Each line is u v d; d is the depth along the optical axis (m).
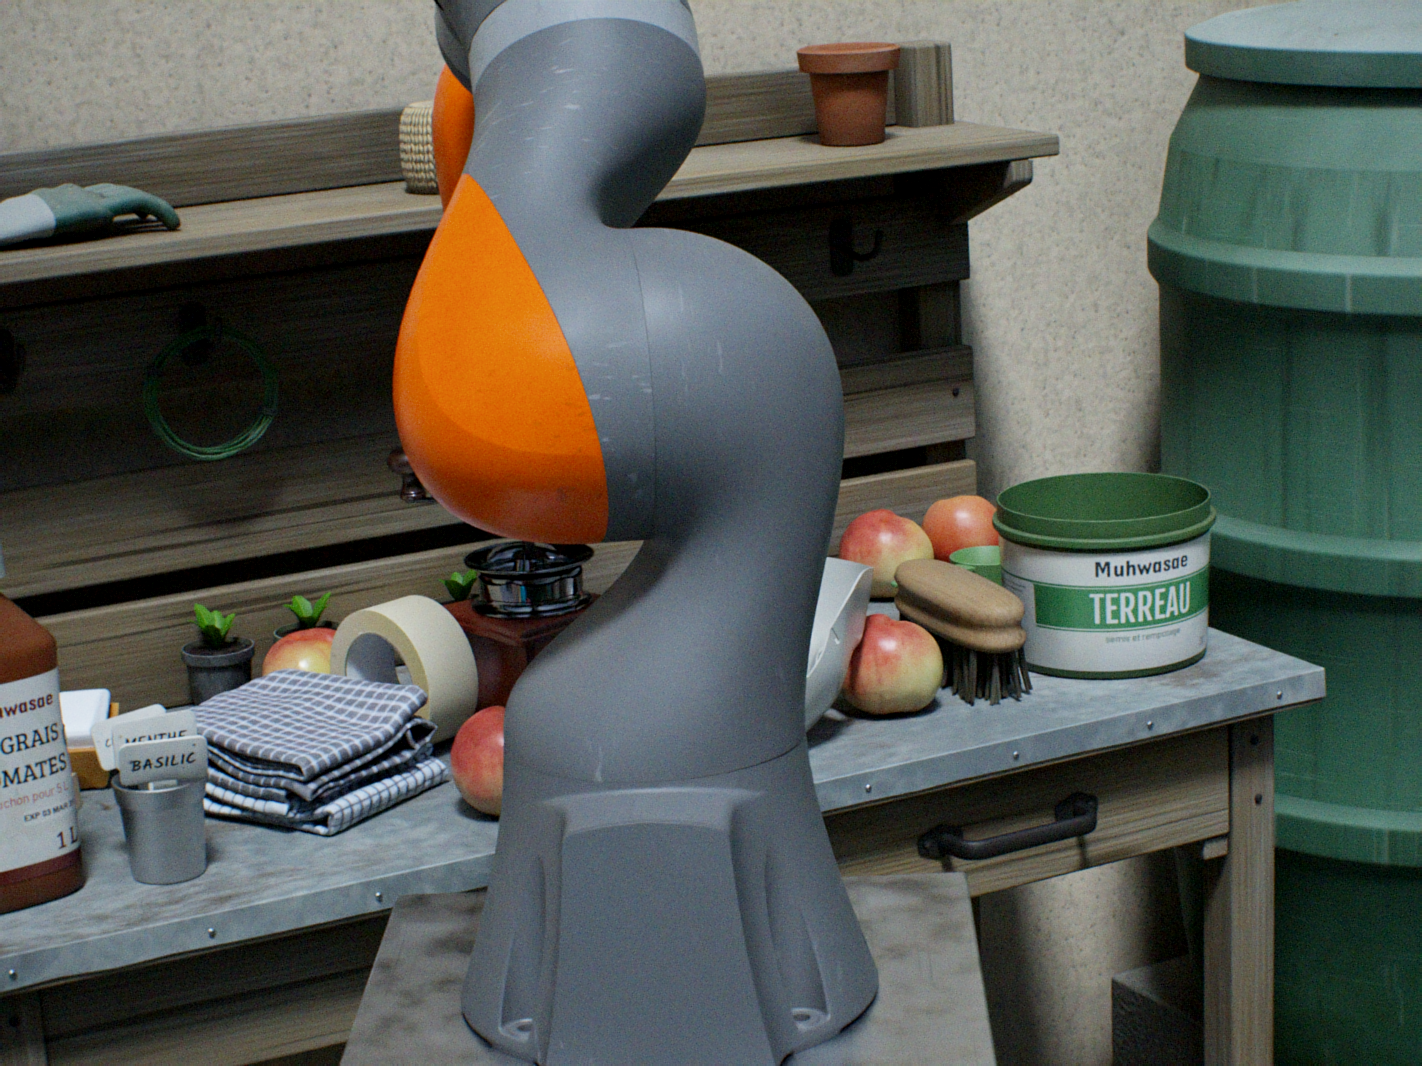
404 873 2.095
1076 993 3.113
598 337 1.607
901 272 2.749
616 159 1.709
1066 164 2.913
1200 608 2.473
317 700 2.266
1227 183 2.593
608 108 1.708
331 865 2.112
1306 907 2.677
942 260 2.767
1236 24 2.639
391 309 2.523
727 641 1.657
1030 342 2.933
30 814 2.039
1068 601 2.437
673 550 1.670
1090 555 2.420
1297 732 2.639
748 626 1.659
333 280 2.494
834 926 1.722
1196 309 2.653
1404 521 2.539
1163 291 2.735
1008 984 3.069
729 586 1.656
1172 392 2.728
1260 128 2.570
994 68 2.855
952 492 2.820
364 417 2.623
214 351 2.457
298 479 2.513
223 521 2.489
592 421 1.606
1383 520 2.546
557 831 1.672
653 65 1.732
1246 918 2.505
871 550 2.689
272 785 2.172
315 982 2.125
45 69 2.431
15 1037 2.015
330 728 2.216
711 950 1.627
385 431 2.554
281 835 2.181
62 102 2.443
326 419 2.606
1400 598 2.547
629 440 1.611
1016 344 2.925
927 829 2.334
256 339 2.472
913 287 2.793
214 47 2.495
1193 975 3.029
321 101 2.549
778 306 1.643
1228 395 2.628
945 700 2.420
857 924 1.762
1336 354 2.533
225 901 2.051
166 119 2.488
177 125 2.493
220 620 2.477
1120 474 2.574
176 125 2.493
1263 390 2.591
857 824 2.303
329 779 2.166
